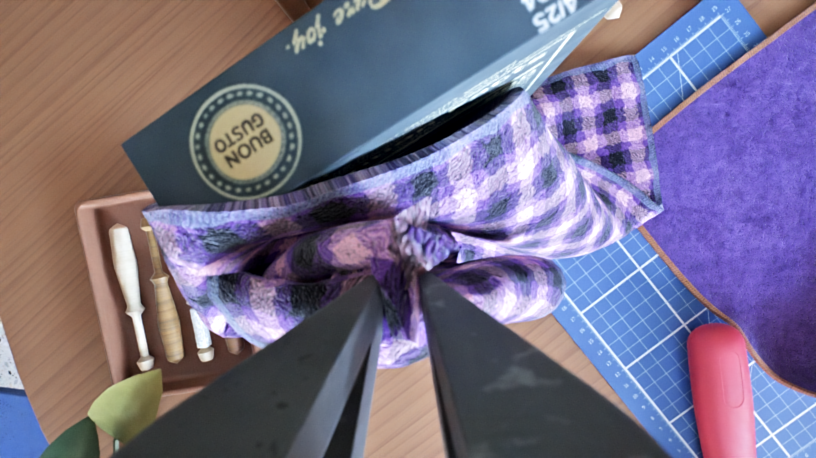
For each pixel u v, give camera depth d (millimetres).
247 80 114
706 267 299
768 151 292
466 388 56
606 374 310
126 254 304
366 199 129
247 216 114
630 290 305
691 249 299
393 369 318
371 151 130
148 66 308
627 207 286
